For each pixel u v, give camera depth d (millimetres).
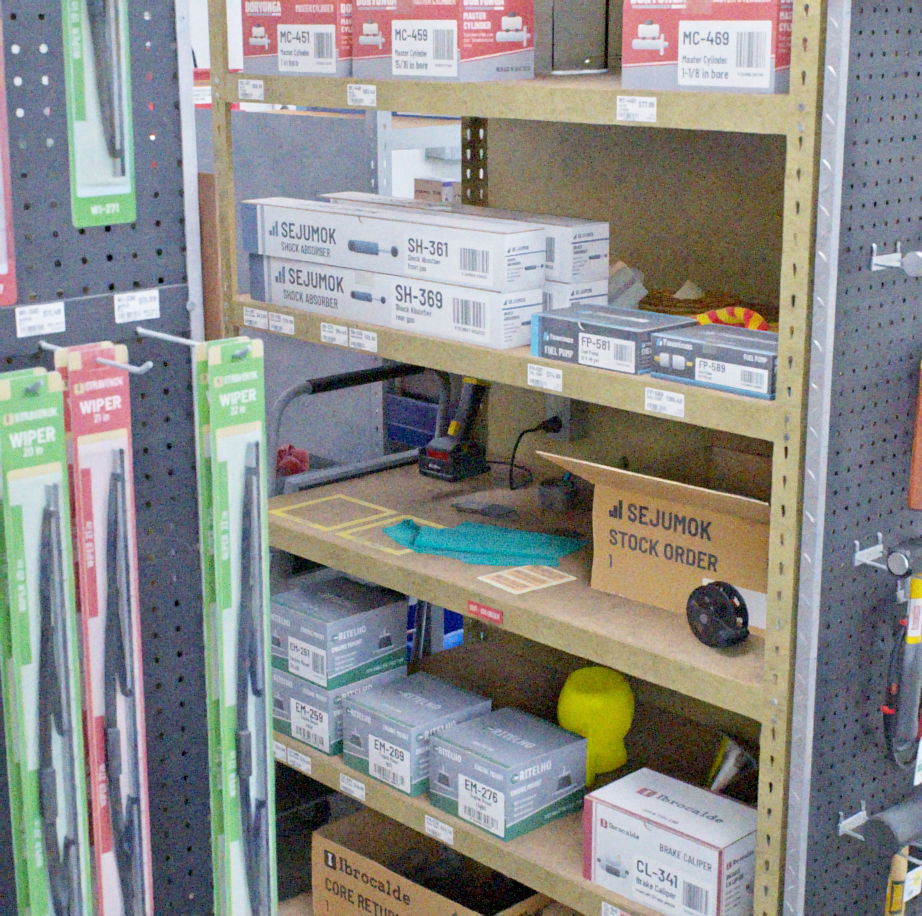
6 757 1514
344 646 2991
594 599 2587
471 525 2951
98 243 1480
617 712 2879
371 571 2809
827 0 1998
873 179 2076
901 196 2123
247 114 3874
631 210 3057
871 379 2155
